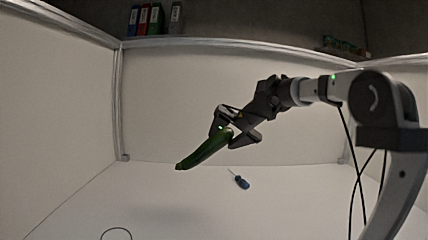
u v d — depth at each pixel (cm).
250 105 40.9
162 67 87.0
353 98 15.3
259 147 98.0
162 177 78.8
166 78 88.2
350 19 164.7
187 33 154.9
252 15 156.7
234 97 92.3
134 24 120.8
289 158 100.6
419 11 75.5
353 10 162.4
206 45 85.0
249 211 57.5
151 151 94.8
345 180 77.8
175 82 88.9
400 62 53.1
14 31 18.3
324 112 96.9
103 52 69.2
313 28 164.1
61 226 32.7
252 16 156.9
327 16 162.2
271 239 43.1
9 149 22.4
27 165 29.1
